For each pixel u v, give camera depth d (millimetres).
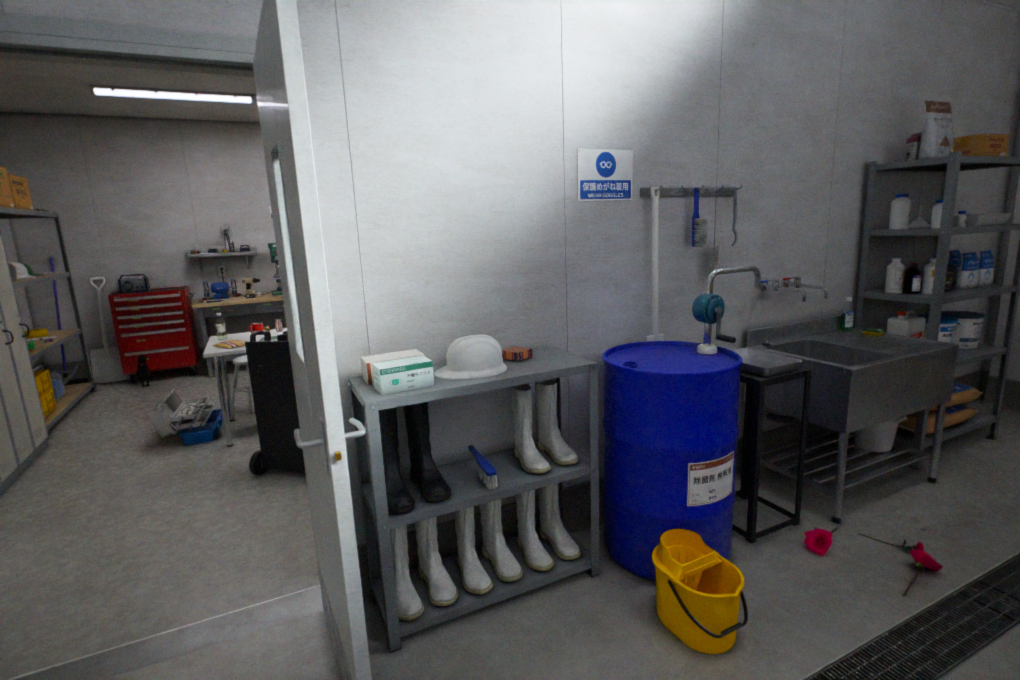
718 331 2410
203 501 3230
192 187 6255
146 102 5289
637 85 2513
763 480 3213
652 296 2696
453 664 1952
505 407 2497
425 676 1905
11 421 3658
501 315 2407
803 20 2899
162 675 1955
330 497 1446
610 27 2401
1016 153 4046
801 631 2041
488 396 2448
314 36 1899
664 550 2068
